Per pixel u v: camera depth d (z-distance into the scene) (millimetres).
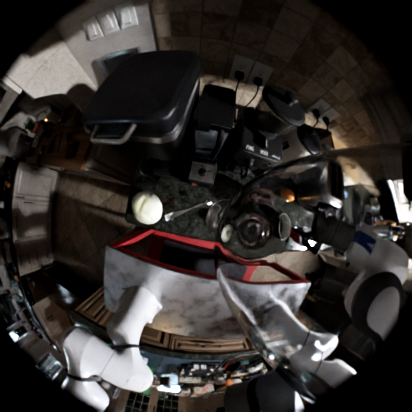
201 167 412
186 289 434
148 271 431
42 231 962
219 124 223
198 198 477
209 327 425
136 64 131
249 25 113
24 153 644
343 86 140
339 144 387
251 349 495
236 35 165
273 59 215
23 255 518
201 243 1150
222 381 311
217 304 435
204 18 114
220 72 345
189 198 475
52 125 499
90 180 1333
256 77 309
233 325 431
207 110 222
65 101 397
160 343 512
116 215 1333
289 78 264
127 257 429
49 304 708
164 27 146
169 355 420
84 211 1308
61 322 769
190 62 135
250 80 337
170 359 410
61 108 448
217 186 482
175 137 180
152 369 369
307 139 279
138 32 149
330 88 193
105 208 1329
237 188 486
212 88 227
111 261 424
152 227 463
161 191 471
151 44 218
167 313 422
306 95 298
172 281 433
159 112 127
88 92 360
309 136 279
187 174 443
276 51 178
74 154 493
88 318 458
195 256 1042
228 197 482
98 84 376
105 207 1329
